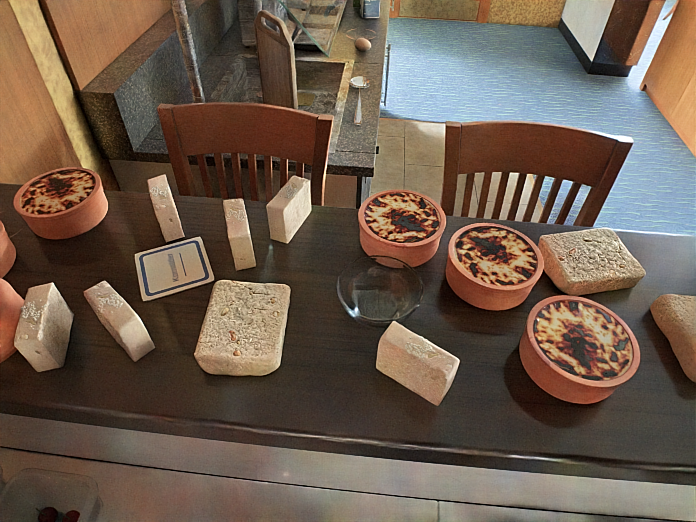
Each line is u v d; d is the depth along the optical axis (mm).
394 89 3411
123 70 1153
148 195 737
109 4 1148
